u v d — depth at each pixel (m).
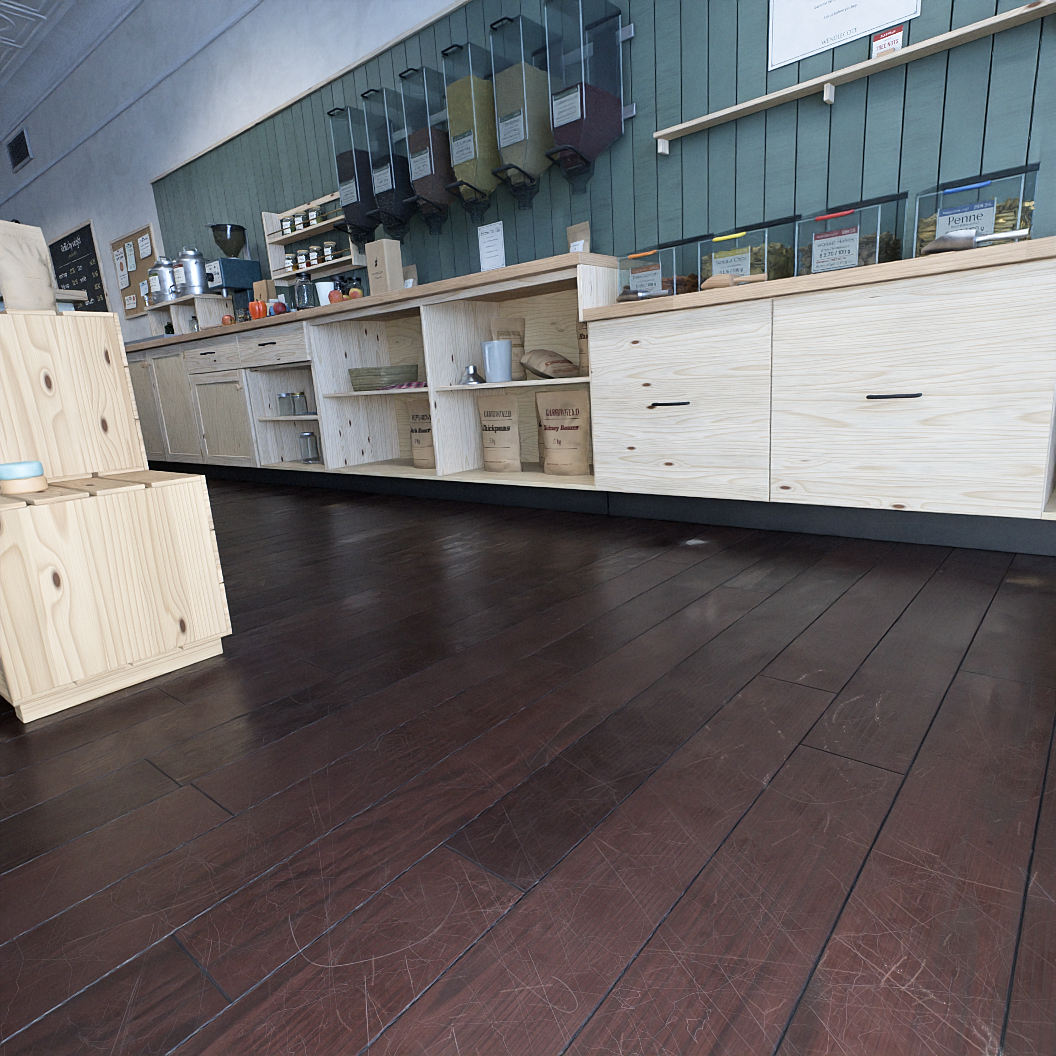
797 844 0.729
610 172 2.616
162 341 4.279
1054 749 0.872
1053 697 0.997
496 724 1.021
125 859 0.784
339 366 3.466
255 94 4.018
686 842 0.743
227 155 4.278
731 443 2.020
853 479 1.821
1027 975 0.568
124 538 1.201
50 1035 0.576
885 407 1.735
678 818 0.782
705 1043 0.526
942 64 1.908
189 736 1.055
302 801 0.866
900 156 2.016
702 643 1.266
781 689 1.070
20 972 0.642
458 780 0.886
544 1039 0.537
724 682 1.106
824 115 2.114
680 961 0.597
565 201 2.769
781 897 0.660
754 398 1.947
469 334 2.995
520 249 2.965
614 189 2.618
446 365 2.908
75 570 1.149
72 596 1.149
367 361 3.593
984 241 1.566
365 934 0.650
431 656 1.293
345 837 0.791
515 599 1.591
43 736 1.092
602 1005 0.562
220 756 0.989
